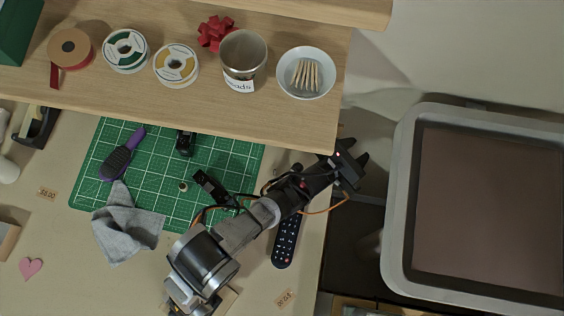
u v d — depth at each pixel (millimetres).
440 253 724
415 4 600
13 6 595
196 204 1060
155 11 666
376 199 1759
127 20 660
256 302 999
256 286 1009
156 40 651
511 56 677
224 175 1083
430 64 739
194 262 609
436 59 721
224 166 1090
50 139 1104
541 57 666
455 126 827
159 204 1058
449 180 754
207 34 631
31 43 645
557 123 788
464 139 787
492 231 724
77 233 1036
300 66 629
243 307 995
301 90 625
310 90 626
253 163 1094
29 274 1002
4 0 578
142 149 1099
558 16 574
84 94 623
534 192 748
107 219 1016
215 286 598
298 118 619
